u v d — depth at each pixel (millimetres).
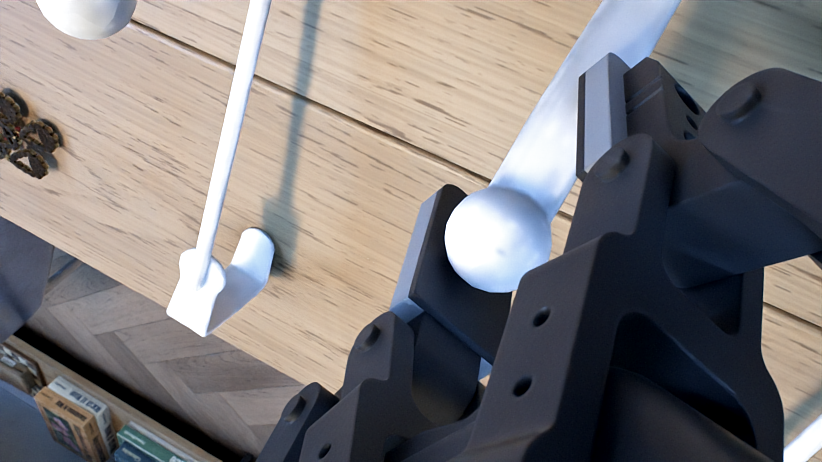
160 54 295
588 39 150
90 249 422
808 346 233
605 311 81
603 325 80
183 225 361
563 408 71
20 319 1660
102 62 315
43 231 437
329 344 363
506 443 71
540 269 91
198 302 300
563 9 205
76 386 2599
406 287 139
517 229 134
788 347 237
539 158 142
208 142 314
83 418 2521
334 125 273
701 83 199
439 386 131
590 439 72
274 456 131
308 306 352
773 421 93
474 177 257
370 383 112
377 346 128
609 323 81
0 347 2687
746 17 184
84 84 330
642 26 153
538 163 142
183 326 2151
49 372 2644
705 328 92
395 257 301
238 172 316
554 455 68
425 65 238
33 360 2639
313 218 311
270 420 2251
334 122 272
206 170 326
